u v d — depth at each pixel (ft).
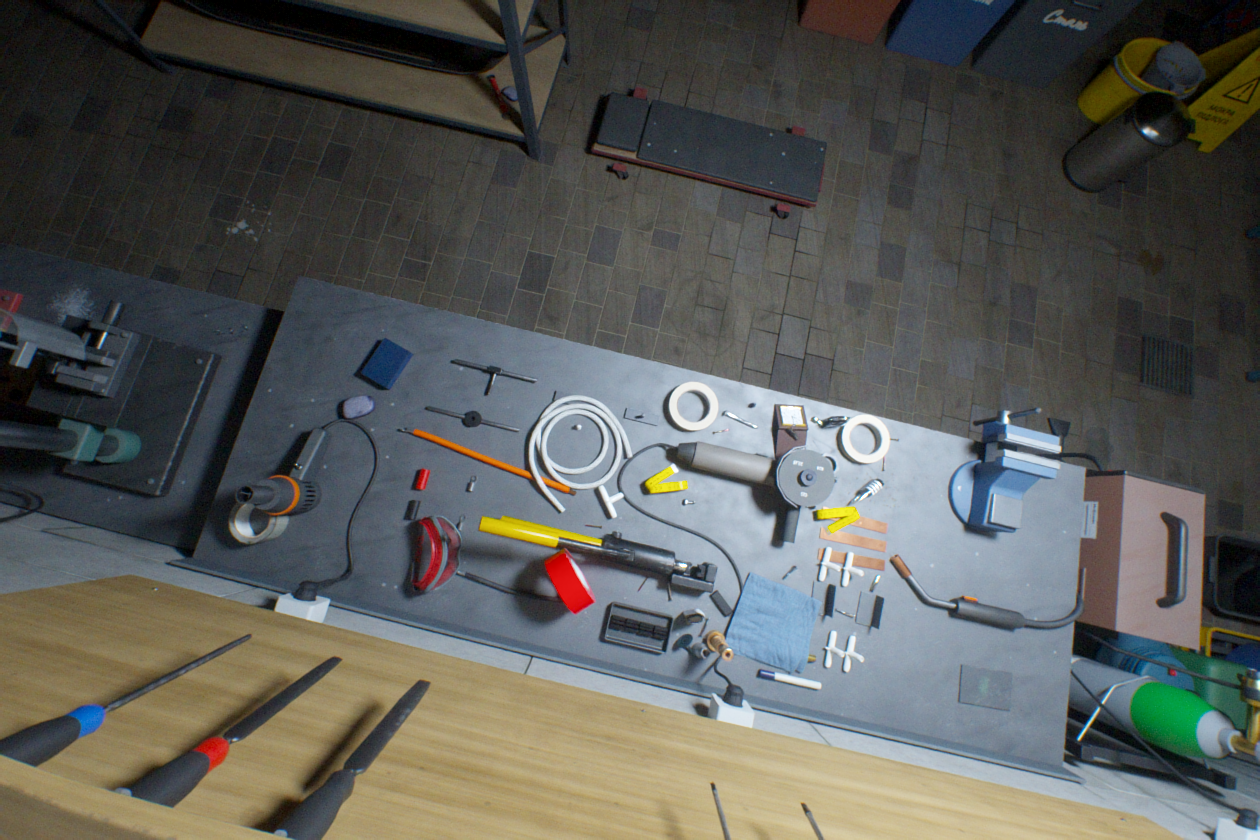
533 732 2.259
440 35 5.838
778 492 3.860
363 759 1.534
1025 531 4.152
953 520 4.140
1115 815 2.869
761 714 3.597
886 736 3.642
